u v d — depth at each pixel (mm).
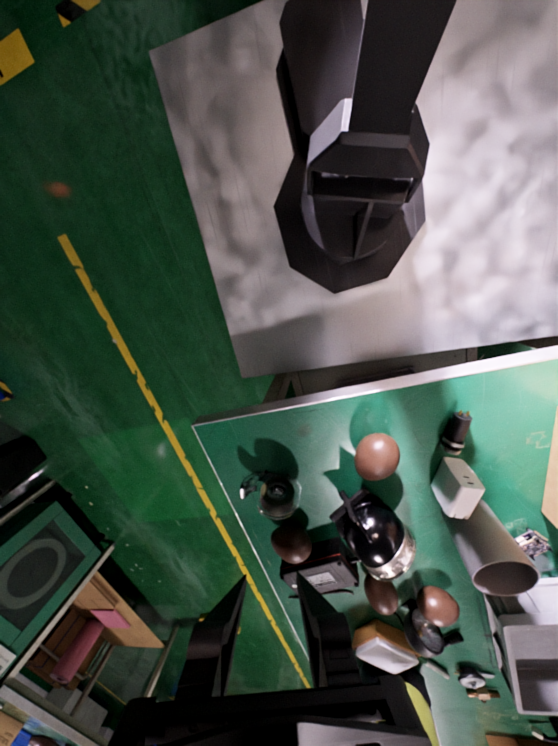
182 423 1395
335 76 258
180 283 1077
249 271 397
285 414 368
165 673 3047
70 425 1513
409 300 385
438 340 404
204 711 117
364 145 177
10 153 955
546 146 297
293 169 329
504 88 282
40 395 1444
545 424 324
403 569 335
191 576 2049
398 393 332
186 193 936
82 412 1457
